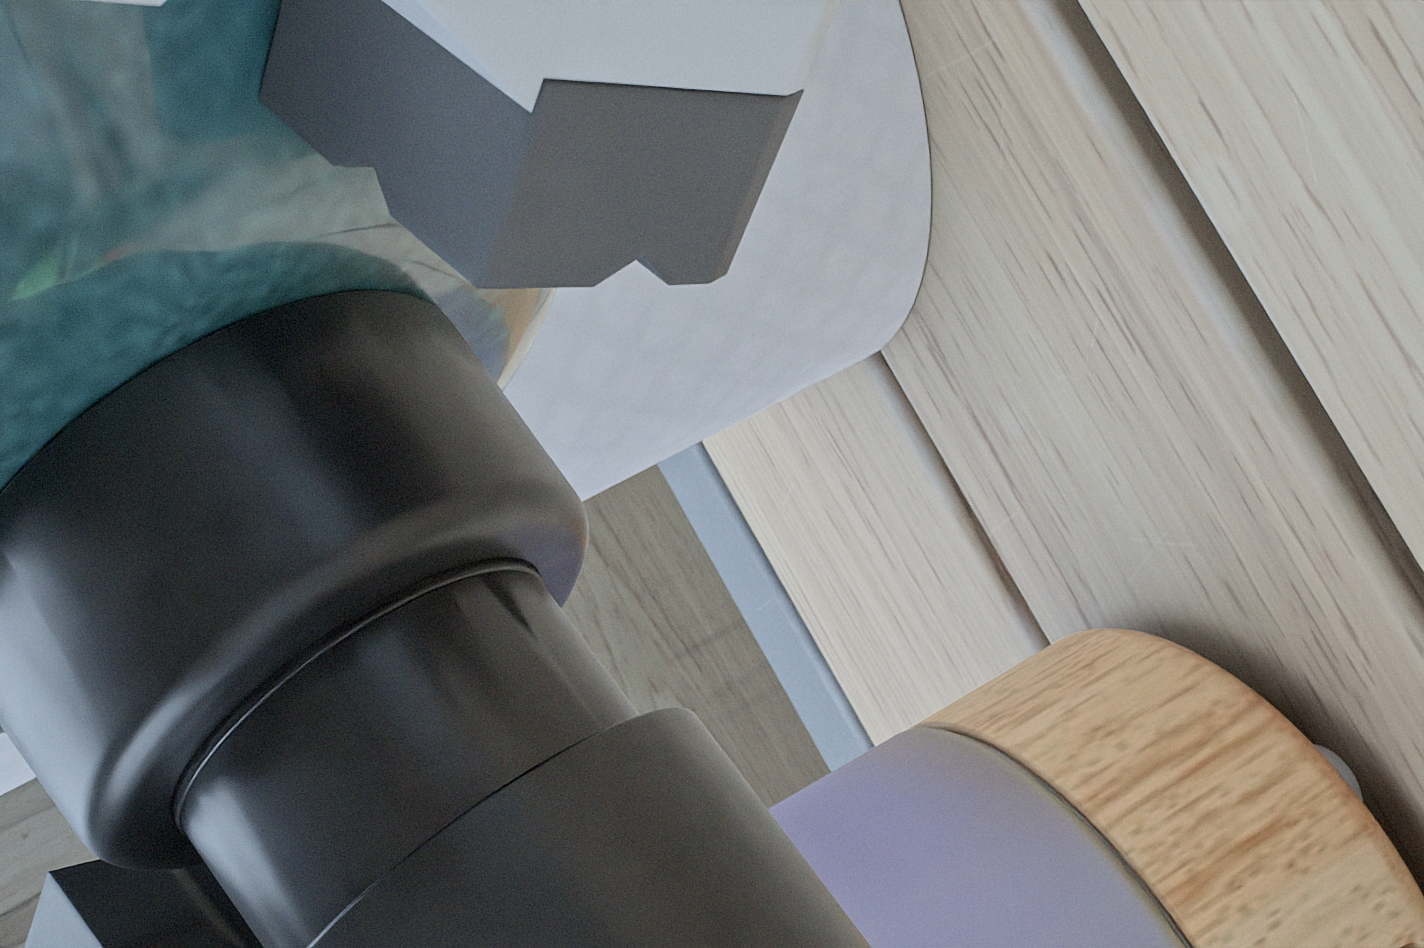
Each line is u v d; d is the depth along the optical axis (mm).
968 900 250
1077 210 269
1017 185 279
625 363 283
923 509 349
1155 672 276
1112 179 260
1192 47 236
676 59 85
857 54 282
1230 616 281
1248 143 235
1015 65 267
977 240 294
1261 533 266
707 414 308
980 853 255
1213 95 237
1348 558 252
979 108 278
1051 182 271
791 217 286
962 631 357
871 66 283
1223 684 272
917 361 326
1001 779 264
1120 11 245
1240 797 259
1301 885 254
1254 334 253
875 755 283
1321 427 252
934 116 289
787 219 286
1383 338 230
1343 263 230
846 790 274
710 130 89
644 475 1561
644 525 1552
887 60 284
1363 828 259
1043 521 314
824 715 432
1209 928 250
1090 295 275
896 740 286
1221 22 230
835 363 323
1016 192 280
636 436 299
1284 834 257
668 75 85
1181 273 256
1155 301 263
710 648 1543
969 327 307
